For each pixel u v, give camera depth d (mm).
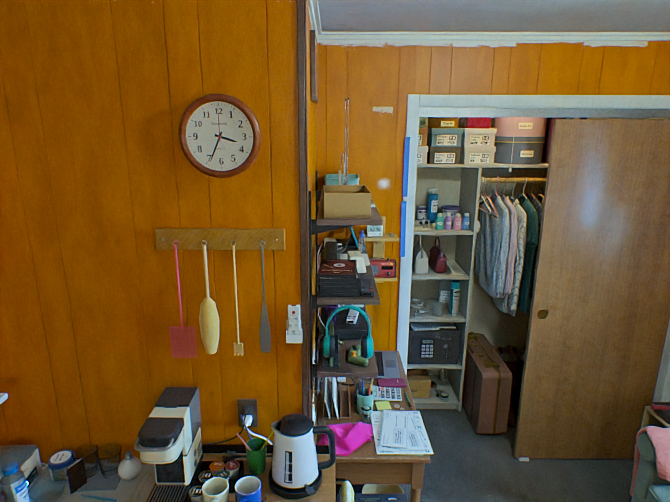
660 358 2754
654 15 1885
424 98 2316
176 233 1542
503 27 2127
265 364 1682
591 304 2623
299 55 1408
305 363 1674
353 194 1568
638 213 2489
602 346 2690
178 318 1638
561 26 2102
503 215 2887
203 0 1376
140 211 1540
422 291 3564
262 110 1456
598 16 1905
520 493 2631
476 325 3634
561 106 2328
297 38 1397
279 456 1534
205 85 1438
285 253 1575
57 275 1599
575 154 2411
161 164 1500
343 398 2188
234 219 1546
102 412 1737
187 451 1515
